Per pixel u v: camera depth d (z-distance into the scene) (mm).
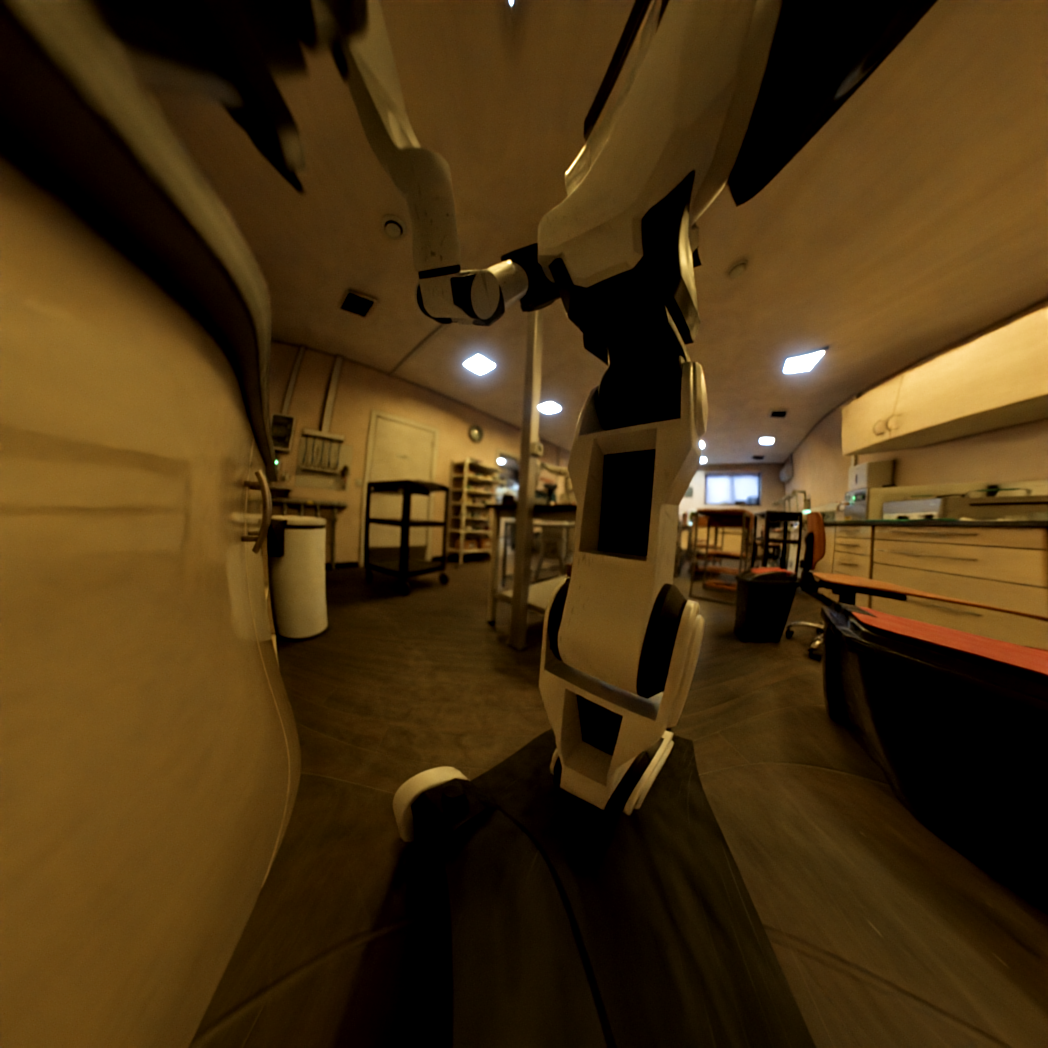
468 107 728
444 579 2628
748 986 229
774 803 422
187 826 111
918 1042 314
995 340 1265
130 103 56
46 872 74
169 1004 169
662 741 382
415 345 2564
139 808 87
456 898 222
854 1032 302
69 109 52
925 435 1438
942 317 1423
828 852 391
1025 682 393
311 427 2513
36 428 52
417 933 256
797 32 194
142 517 64
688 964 226
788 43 194
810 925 335
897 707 443
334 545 2728
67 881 79
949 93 835
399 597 2081
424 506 3713
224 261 66
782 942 319
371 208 945
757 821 395
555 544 4977
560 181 847
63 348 55
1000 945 387
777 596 1244
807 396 2195
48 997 92
